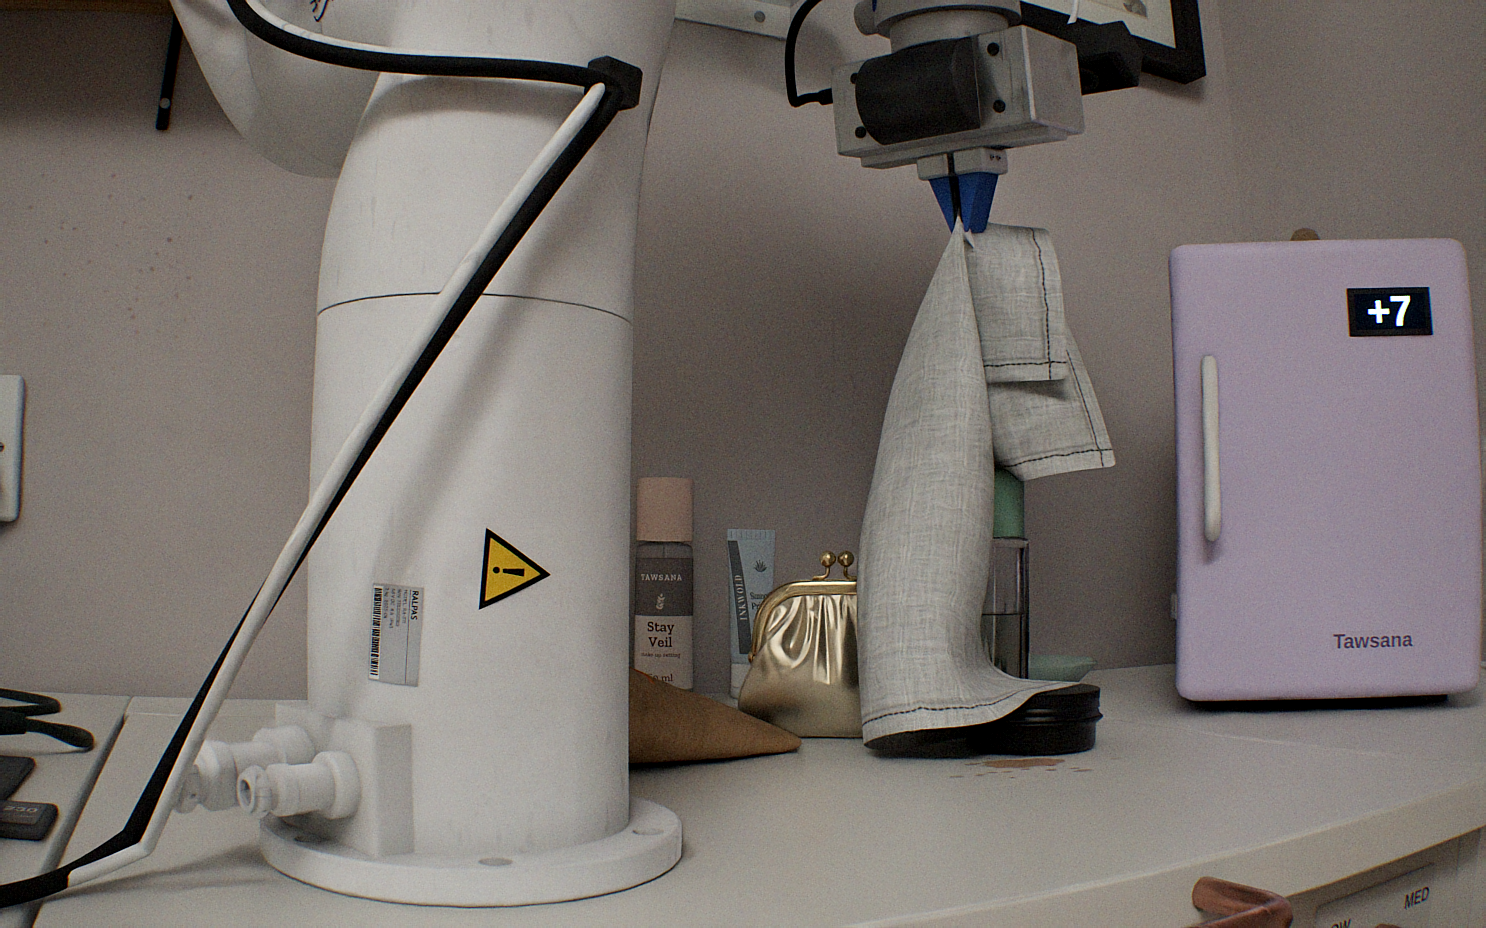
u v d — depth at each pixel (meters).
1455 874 0.429
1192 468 0.648
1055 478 0.947
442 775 0.303
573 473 0.326
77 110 0.659
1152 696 0.739
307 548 0.279
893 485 0.568
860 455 0.874
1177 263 0.662
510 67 0.311
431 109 0.317
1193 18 1.028
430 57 0.307
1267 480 0.634
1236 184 1.071
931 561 0.536
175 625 0.669
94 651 0.645
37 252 0.645
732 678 0.760
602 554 0.334
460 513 0.310
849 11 0.902
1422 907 0.413
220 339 0.694
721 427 0.830
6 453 0.623
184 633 0.671
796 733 0.592
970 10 0.573
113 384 0.663
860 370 0.880
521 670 0.312
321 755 0.299
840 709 0.587
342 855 0.291
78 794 0.369
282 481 0.704
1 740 0.445
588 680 0.326
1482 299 0.821
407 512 0.309
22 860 0.275
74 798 0.361
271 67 0.370
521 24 0.320
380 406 0.251
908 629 0.523
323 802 0.292
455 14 0.316
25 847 0.289
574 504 0.326
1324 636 0.615
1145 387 0.997
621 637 0.344
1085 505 0.958
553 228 0.326
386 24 0.334
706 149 0.842
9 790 0.345
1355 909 0.393
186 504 0.678
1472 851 0.435
